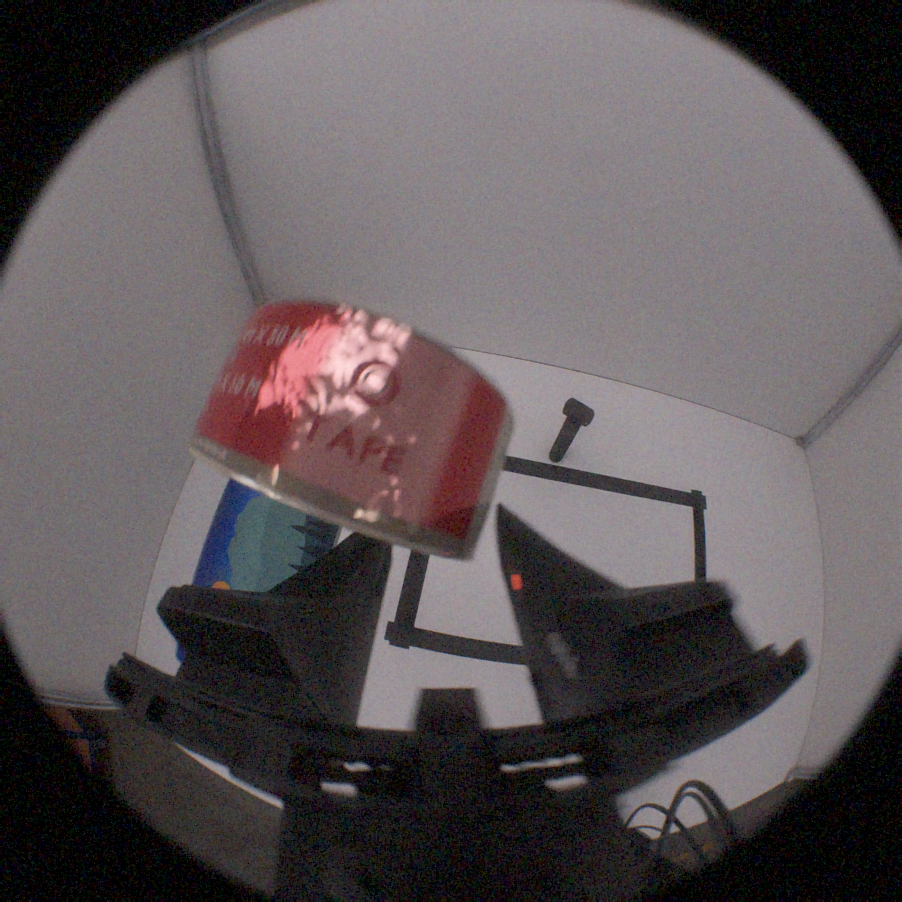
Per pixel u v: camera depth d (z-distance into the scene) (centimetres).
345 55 19.1
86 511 26.1
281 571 42.3
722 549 44.7
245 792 60.9
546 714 7.4
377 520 7.8
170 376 40.8
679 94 16.5
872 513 28.6
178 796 47.8
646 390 59.9
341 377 7.9
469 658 38.2
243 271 50.5
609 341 53.5
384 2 11.7
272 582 41.5
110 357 27.8
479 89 23.8
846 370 35.0
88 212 14.6
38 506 17.1
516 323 55.3
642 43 12.0
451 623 40.5
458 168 34.2
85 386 24.3
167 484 43.6
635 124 22.9
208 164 30.2
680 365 52.9
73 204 11.4
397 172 35.5
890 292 16.0
